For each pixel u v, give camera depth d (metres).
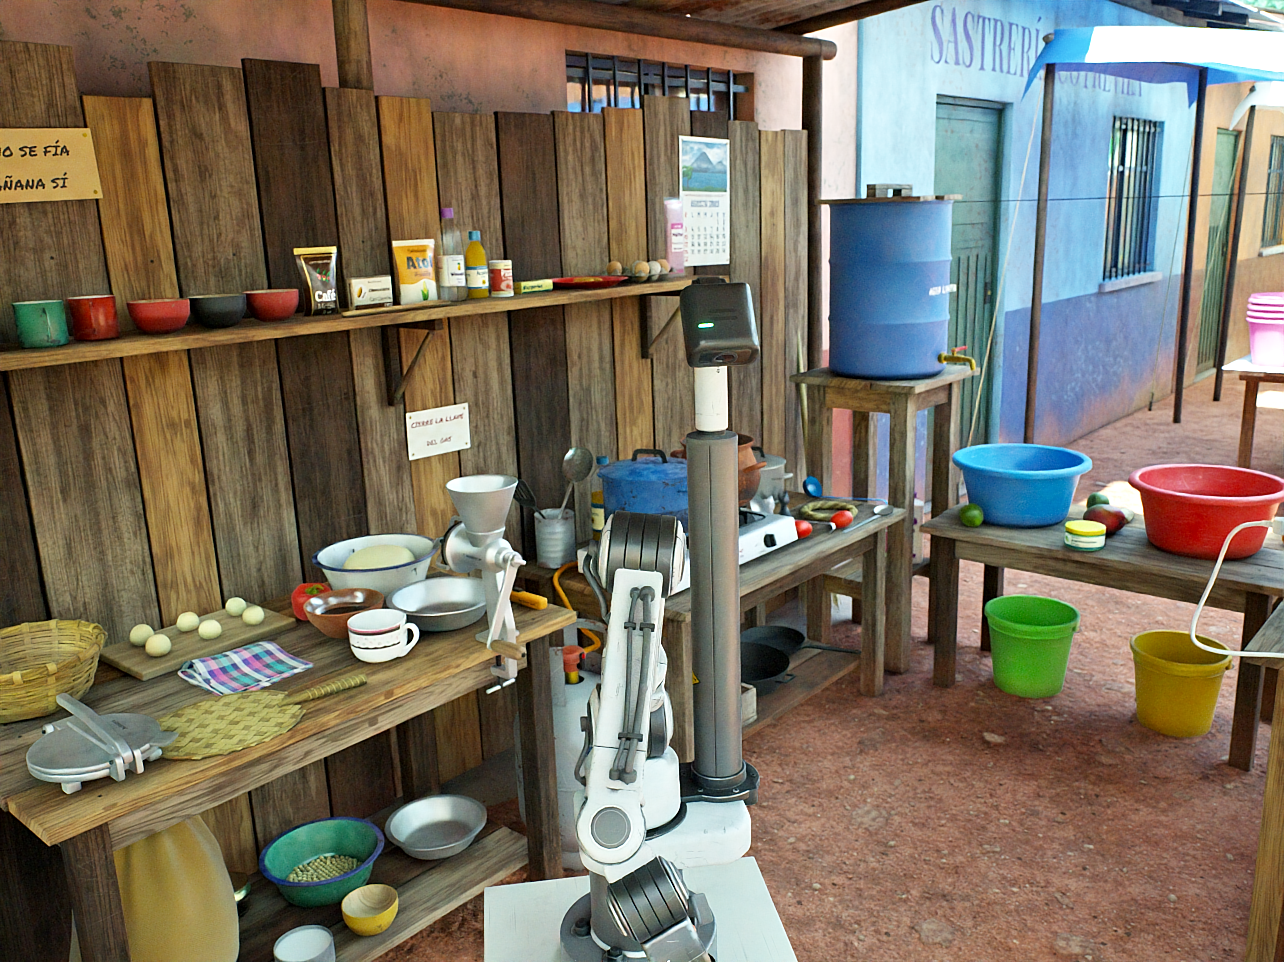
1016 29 5.618
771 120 4.162
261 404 2.436
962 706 3.429
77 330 1.997
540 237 3.005
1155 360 8.214
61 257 2.080
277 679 1.995
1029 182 6.008
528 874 2.632
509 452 3.028
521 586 3.134
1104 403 7.462
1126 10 6.772
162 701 1.927
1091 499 3.455
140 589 2.285
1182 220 8.250
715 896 1.290
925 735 3.258
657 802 1.092
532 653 2.279
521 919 1.260
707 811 1.131
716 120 3.519
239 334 2.112
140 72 2.382
